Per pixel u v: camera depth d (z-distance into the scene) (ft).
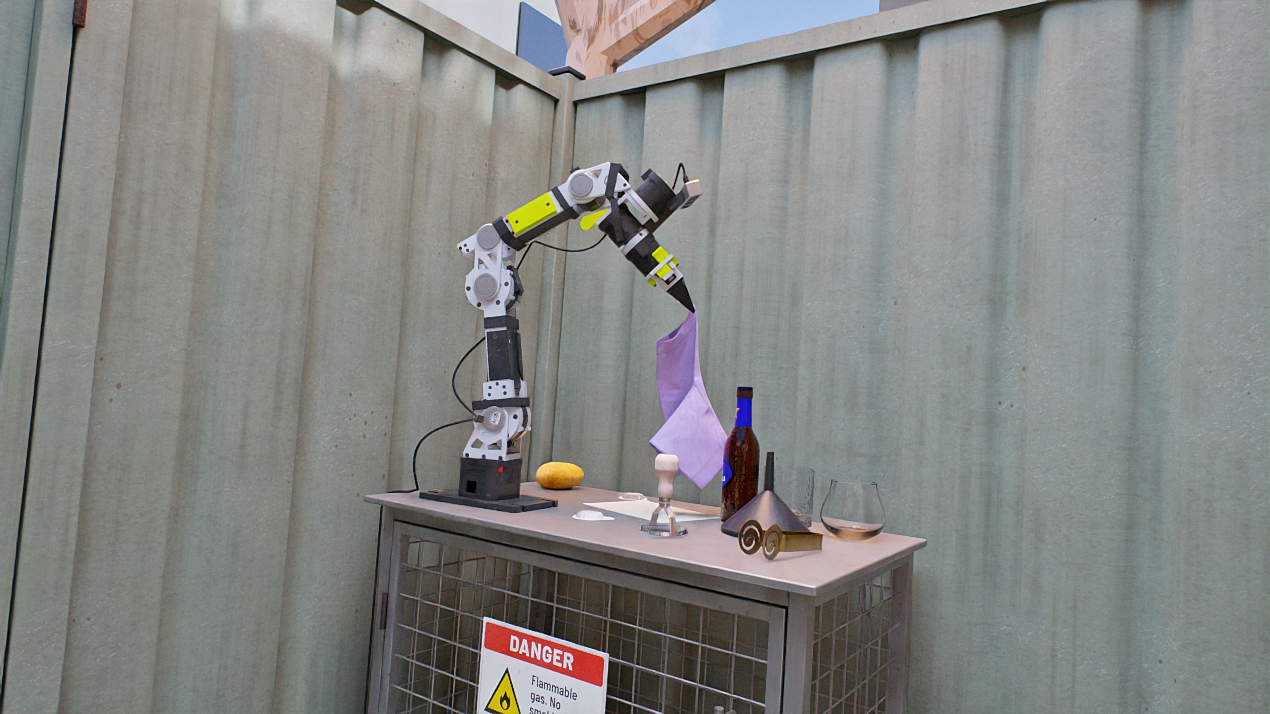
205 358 3.924
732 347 5.027
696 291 5.302
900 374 4.476
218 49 3.945
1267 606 3.417
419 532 4.249
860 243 4.601
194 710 3.874
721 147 5.201
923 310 4.362
